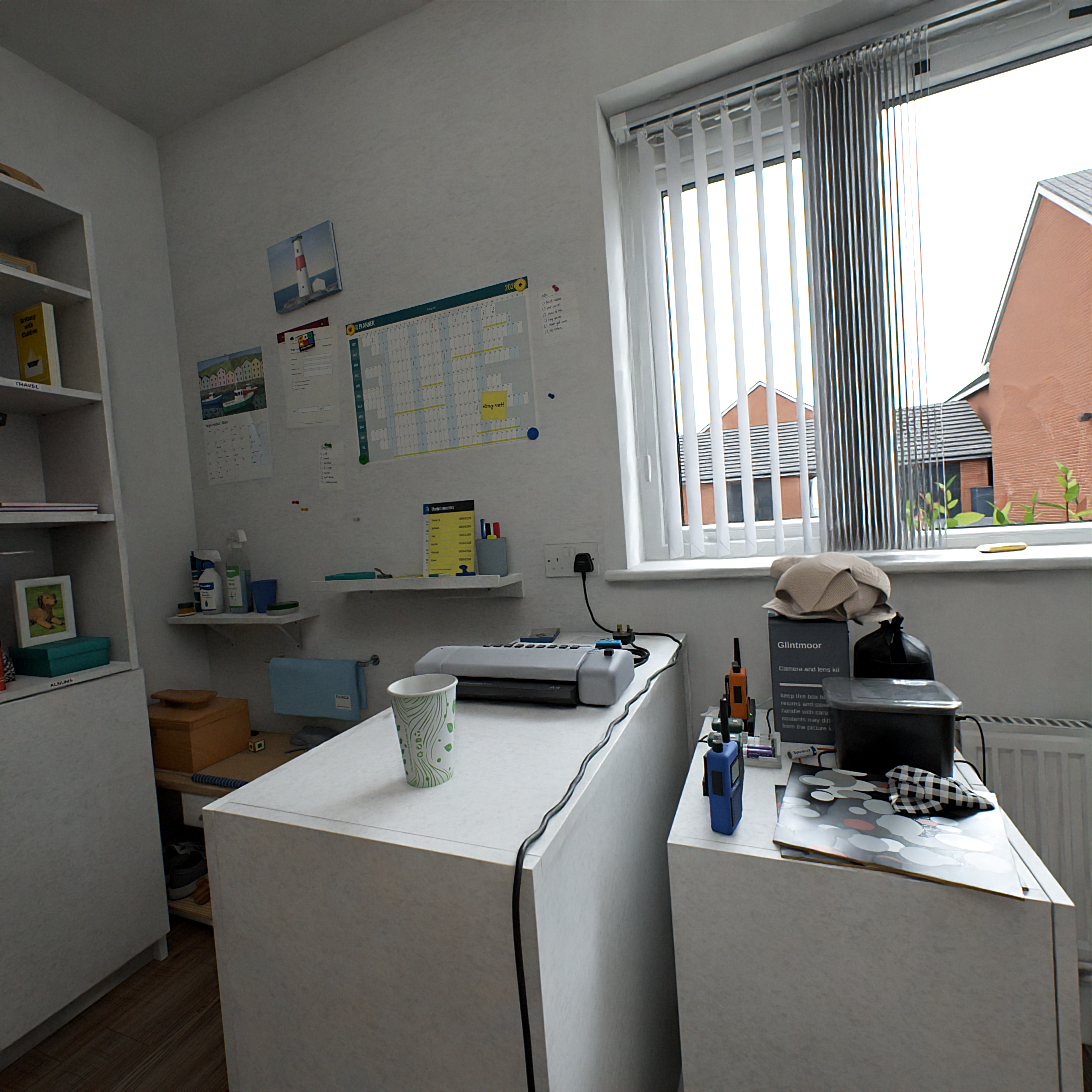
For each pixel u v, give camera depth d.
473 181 1.463
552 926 0.515
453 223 1.493
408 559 1.620
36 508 1.312
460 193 1.480
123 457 1.745
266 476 1.805
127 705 1.408
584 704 0.853
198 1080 1.137
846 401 1.238
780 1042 0.681
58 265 1.443
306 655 1.794
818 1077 0.667
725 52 1.233
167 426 1.877
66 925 1.269
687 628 1.329
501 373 1.469
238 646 1.909
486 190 1.451
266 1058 0.597
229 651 1.928
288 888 0.568
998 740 1.044
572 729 0.755
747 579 1.270
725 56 1.244
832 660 0.953
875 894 0.631
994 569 1.068
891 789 0.740
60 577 1.448
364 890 0.529
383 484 1.636
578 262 1.371
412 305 1.558
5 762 1.185
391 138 1.549
